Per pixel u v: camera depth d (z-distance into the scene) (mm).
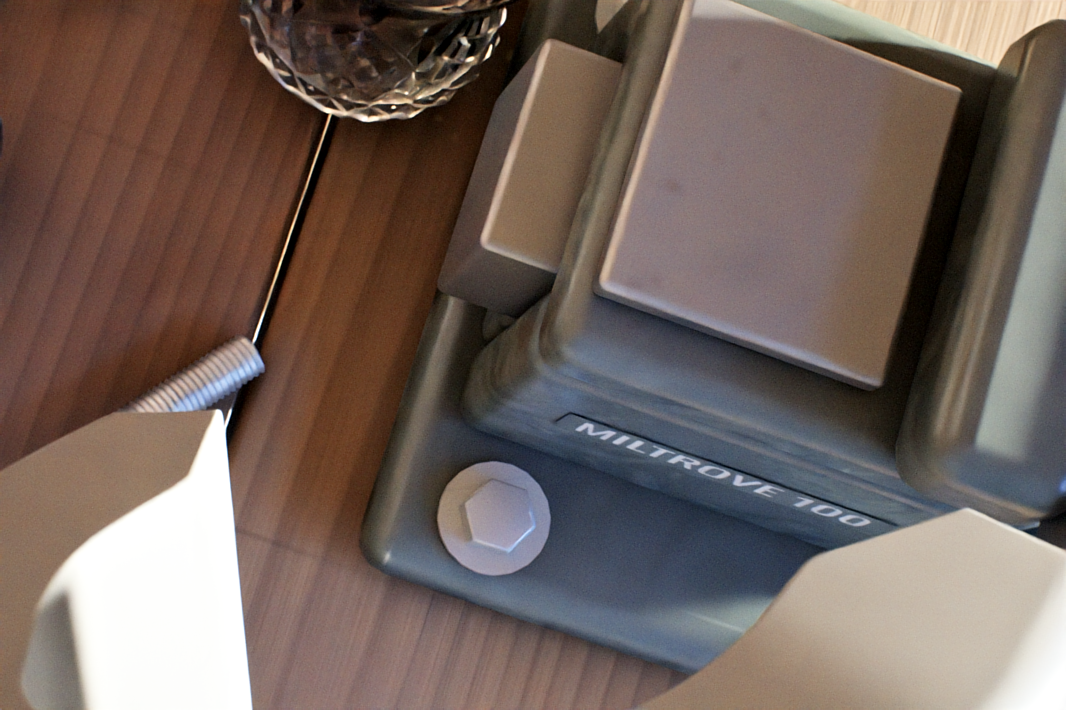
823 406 493
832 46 497
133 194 584
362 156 596
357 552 581
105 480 260
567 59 517
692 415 499
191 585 263
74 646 241
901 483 501
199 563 264
